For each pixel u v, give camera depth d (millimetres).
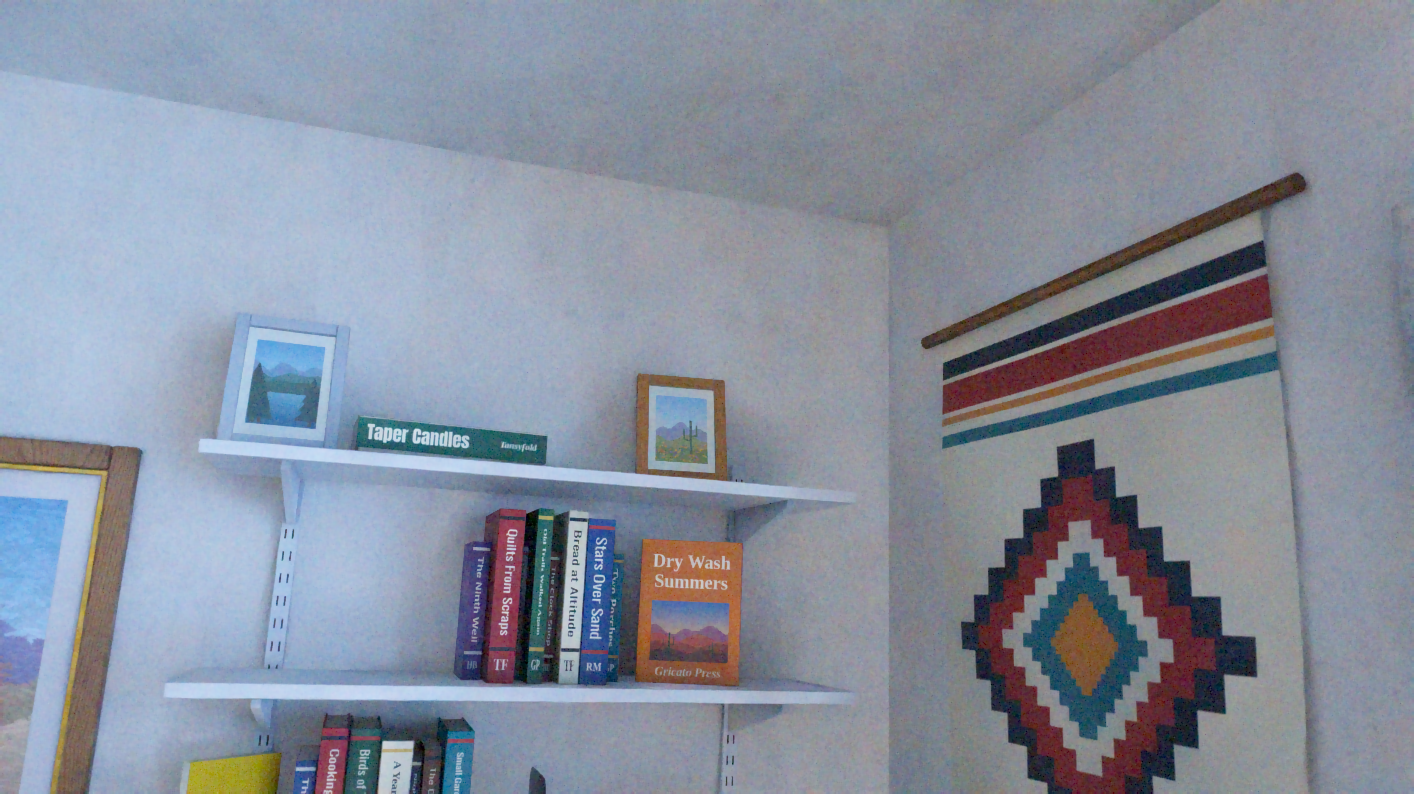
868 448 1806
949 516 1575
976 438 1526
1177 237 1167
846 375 1819
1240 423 1070
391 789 1275
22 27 1340
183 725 1383
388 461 1284
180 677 1226
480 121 1552
